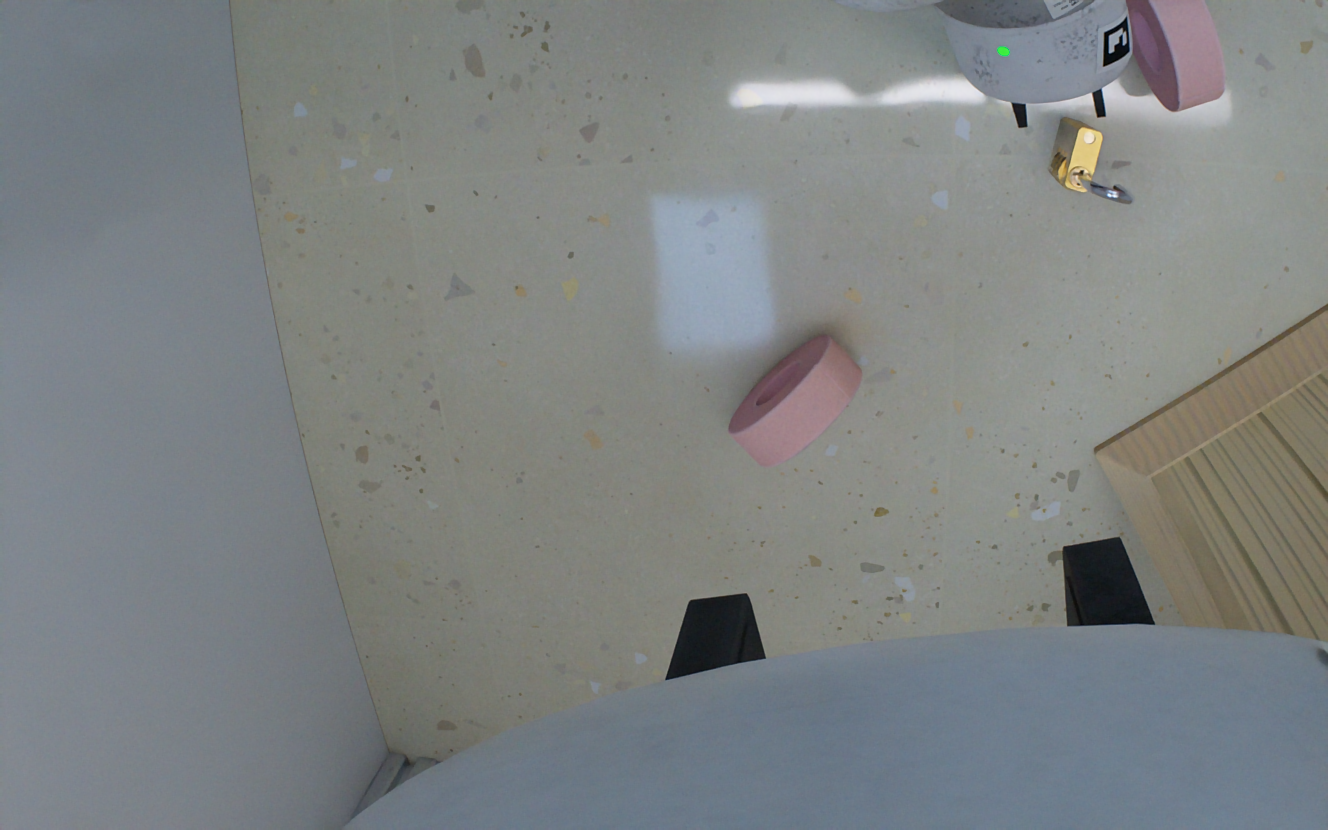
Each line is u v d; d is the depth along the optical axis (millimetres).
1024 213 463
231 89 491
